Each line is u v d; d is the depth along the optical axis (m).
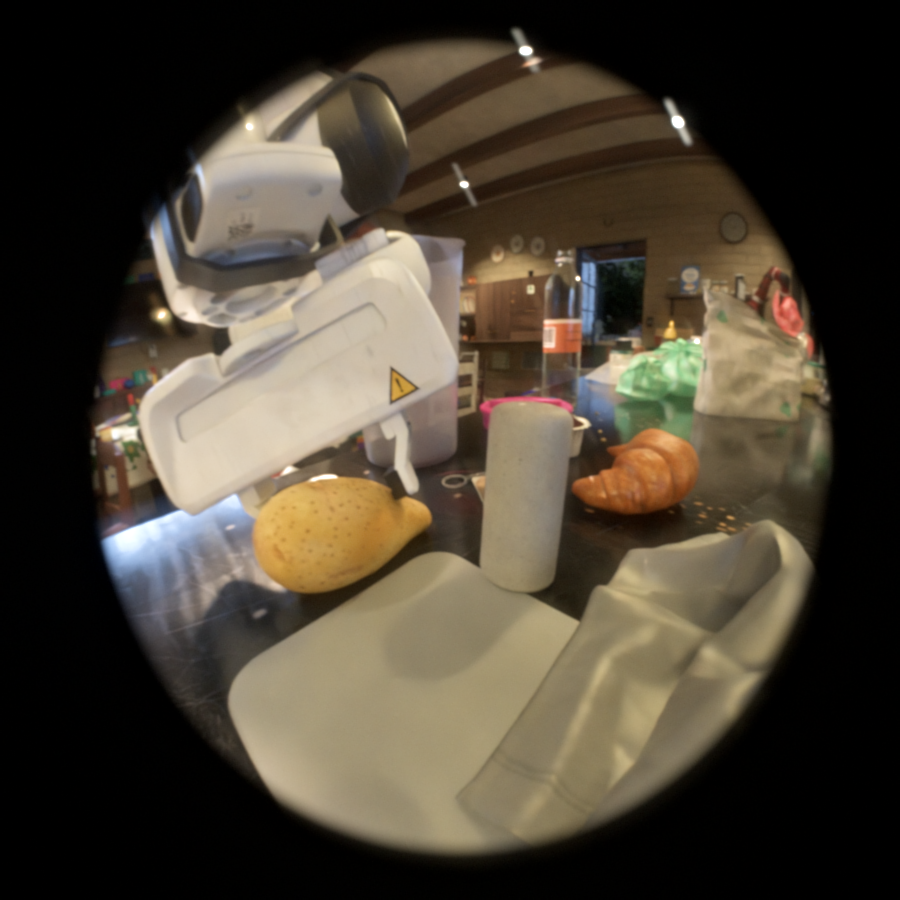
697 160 2.974
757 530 0.139
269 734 0.107
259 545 0.146
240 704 0.117
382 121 0.206
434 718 0.117
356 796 0.090
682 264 3.416
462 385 3.057
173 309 0.157
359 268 0.166
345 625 0.160
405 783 0.095
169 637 0.147
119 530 0.729
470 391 2.160
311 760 0.100
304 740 0.106
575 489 0.267
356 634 0.155
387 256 0.177
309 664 0.138
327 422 0.179
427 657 0.143
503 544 0.174
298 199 0.132
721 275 3.189
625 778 0.080
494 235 4.824
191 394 0.170
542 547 0.172
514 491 0.166
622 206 3.647
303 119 0.194
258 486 0.197
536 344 4.826
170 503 2.389
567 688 0.120
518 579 0.174
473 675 0.134
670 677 0.120
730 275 3.130
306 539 0.148
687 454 0.247
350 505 0.171
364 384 0.176
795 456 0.354
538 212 4.317
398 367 0.175
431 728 0.113
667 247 3.466
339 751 0.104
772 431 0.455
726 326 0.522
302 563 0.147
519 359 5.063
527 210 4.407
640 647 0.127
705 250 3.226
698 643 0.124
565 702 0.114
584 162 3.273
